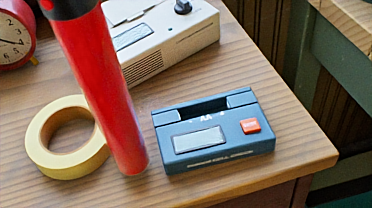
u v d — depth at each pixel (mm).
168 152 352
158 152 383
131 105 296
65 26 220
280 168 342
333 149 343
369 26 437
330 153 341
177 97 427
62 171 370
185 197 343
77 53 236
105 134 307
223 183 344
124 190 362
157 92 440
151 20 457
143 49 423
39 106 467
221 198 348
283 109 385
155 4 478
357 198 987
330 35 565
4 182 400
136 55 420
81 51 235
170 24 443
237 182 342
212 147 345
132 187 362
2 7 445
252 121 350
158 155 380
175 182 355
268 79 416
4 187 395
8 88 505
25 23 463
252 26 757
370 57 442
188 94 427
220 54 460
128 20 462
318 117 1064
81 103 420
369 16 448
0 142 440
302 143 354
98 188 369
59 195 374
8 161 418
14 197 384
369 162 1049
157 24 449
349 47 529
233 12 720
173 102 424
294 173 346
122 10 478
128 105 290
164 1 480
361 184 1009
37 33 580
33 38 481
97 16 225
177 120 375
